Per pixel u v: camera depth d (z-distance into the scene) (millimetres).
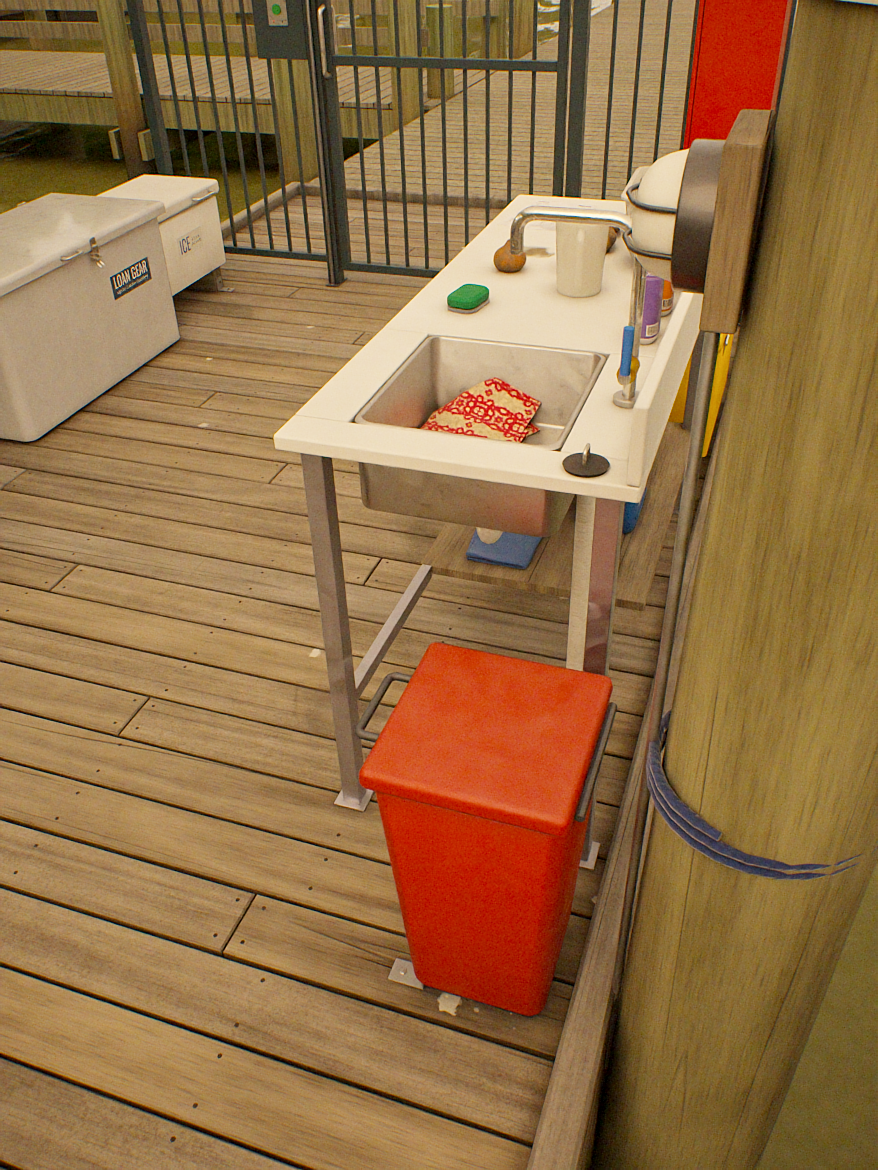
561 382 1899
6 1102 1639
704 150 902
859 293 811
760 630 1037
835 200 795
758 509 980
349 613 2695
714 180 887
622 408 1654
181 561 2919
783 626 1016
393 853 1521
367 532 3023
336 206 4617
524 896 1473
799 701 1054
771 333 898
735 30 3140
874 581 944
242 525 3073
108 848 2074
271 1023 1741
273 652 2568
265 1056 1715
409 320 2000
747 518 998
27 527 3094
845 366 847
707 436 3099
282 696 2431
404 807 1433
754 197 862
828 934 1305
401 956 1841
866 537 921
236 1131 1593
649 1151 1720
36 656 2580
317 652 2563
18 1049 1713
